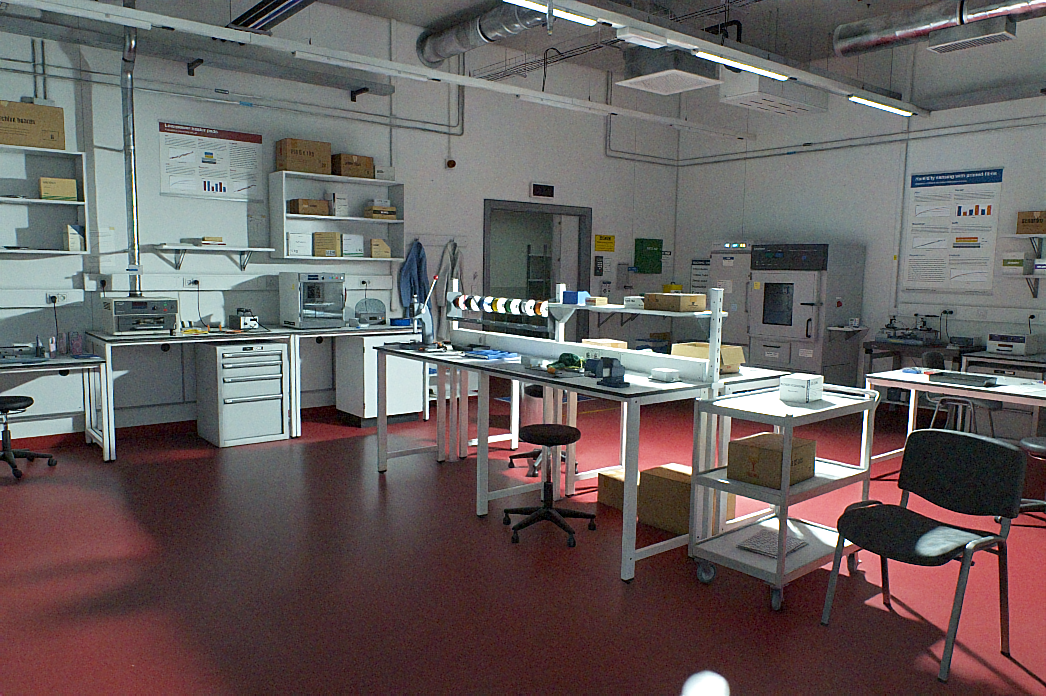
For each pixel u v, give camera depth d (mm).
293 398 6418
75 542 4016
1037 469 5861
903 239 7984
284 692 2646
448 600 3395
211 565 3742
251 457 5826
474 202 8256
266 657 2878
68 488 4960
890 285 8117
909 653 2990
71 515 4438
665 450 6274
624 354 4296
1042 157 6979
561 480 5339
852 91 6721
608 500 4786
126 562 3761
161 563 3756
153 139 6247
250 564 3762
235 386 6149
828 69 8507
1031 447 4455
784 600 3453
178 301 5920
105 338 5541
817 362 7943
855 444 6609
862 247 8189
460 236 8188
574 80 8954
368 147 7428
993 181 7298
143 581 3542
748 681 2767
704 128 8594
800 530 3869
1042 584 3680
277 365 6347
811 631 3159
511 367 4303
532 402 6745
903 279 8005
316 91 7052
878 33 6312
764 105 7554
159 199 6320
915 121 7821
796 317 8015
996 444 3037
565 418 7536
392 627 3133
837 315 8012
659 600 3431
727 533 3794
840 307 8033
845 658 2943
